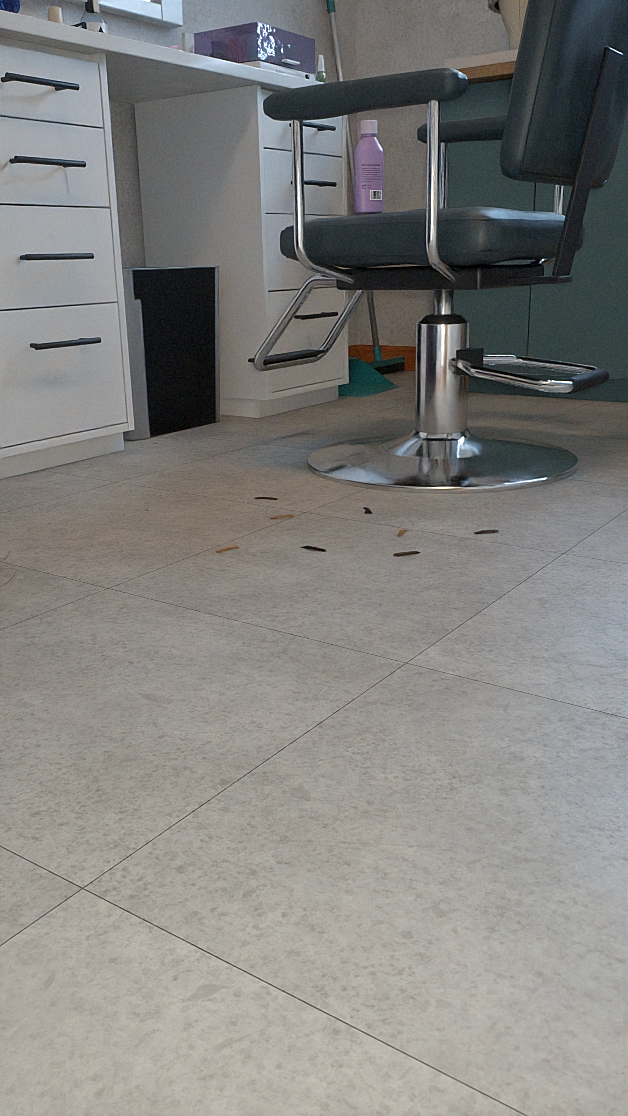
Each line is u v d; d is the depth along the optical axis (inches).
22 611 47.10
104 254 79.43
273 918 24.81
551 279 67.85
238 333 100.52
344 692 37.53
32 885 26.36
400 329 139.94
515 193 105.28
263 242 95.87
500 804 29.67
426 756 32.61
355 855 27.33
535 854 27.17
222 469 77.66
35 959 23.56
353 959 23.30
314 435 91.38
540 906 25.01
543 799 29.88
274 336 78.54
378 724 34.91
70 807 30.08
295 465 78.48
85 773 32.06
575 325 105.25
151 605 47.49
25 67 70.50
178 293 91.25
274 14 117.54
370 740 33.77
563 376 109.70
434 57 126.46
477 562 52.84
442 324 73.09
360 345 144.34
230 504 66.57
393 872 26.54
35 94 71.56
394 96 59.84
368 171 69.49
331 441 88.23
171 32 104.32
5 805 30.28
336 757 32.69
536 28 56.97
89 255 75.99
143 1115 19.19
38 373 75.84
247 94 92.27
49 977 22.95
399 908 25.07
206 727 35.00
